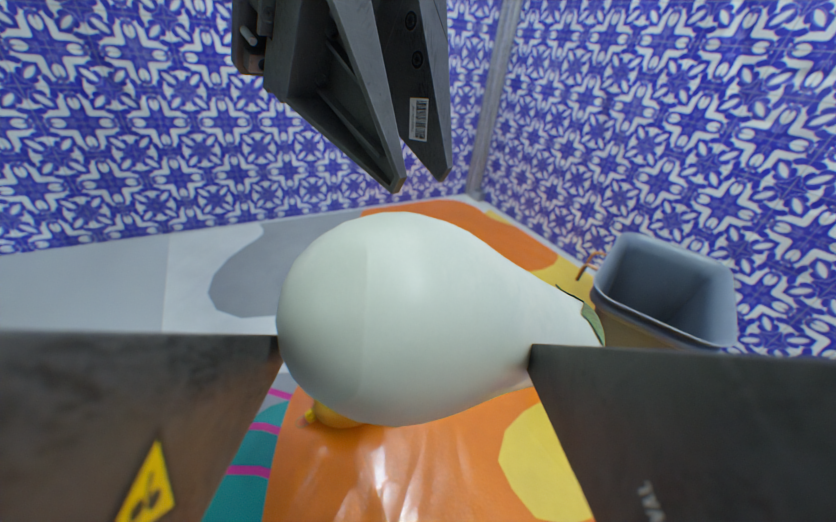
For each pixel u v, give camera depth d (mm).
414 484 300
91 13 415
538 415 371
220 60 502
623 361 66
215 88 517
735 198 441
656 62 486
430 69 168
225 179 596
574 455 83
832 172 366
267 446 314
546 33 628
